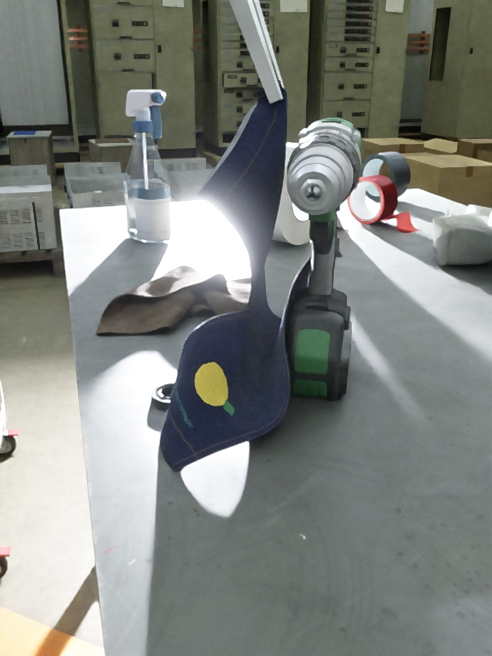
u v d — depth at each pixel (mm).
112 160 5688
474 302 781
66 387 2332
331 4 6678
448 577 367
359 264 923
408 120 9806
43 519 1667
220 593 356
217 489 441
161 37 6325
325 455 480
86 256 956
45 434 2042
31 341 2708
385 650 322
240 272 887
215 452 465
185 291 745
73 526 1642
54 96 6572
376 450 486
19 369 2465
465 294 808
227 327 545
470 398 561
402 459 475
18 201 3370
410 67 9182
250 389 554
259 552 385
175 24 6318
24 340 2718
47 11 6270
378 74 7104
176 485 445
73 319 726
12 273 3557
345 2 6710
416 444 494
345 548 389
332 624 337
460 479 453
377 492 439
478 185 4024
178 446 474
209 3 6660
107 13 6111
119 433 507
